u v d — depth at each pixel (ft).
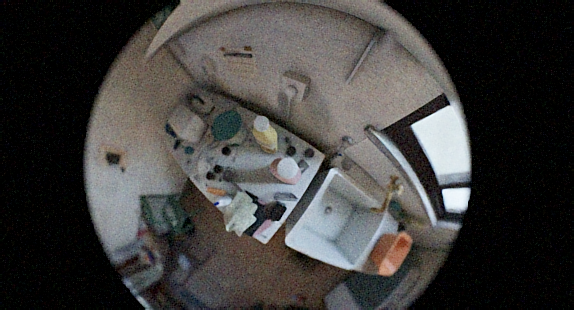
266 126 0.843
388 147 0.703
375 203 1.332
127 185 1.165
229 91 1.839
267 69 0.898
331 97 0.821
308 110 1.221
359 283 2.158
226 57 0.884
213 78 1.559
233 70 1.120
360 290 1.760
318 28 0.295
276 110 1.673
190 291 2.792
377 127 0.702
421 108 0.261
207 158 1.587
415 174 0.632
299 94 0.904
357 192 1.509
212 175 1.454
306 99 1.061
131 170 1.271
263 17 0.311
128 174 1.177
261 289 3.222
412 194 0.775
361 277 2.362
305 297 2.939
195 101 1.446
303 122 1.543
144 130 1.379
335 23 0.212
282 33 0.428
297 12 0.225
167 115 1.893
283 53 0.622
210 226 3.945
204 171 1.518
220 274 3.403
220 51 0.793
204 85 2.092
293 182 0.851
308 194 1.799
